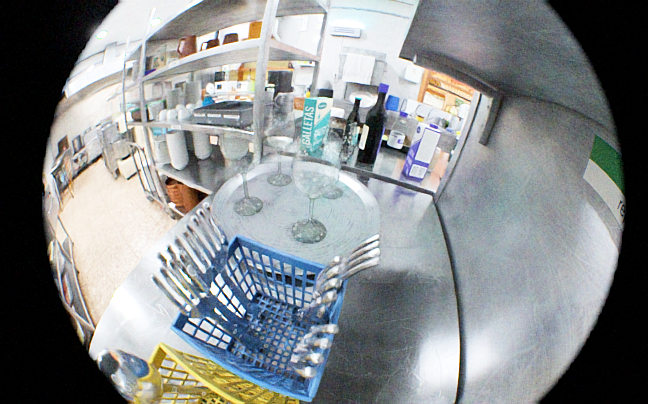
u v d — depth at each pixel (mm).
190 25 493
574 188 70
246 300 172
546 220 117
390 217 433
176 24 390
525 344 68
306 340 63
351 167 627
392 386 138
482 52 122
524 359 52
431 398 110
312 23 2445
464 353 164
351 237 354
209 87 3084
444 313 235
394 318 230
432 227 425
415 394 122
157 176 989
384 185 558
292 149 676
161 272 57
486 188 283
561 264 72
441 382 131
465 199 359
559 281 66
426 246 368
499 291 168
